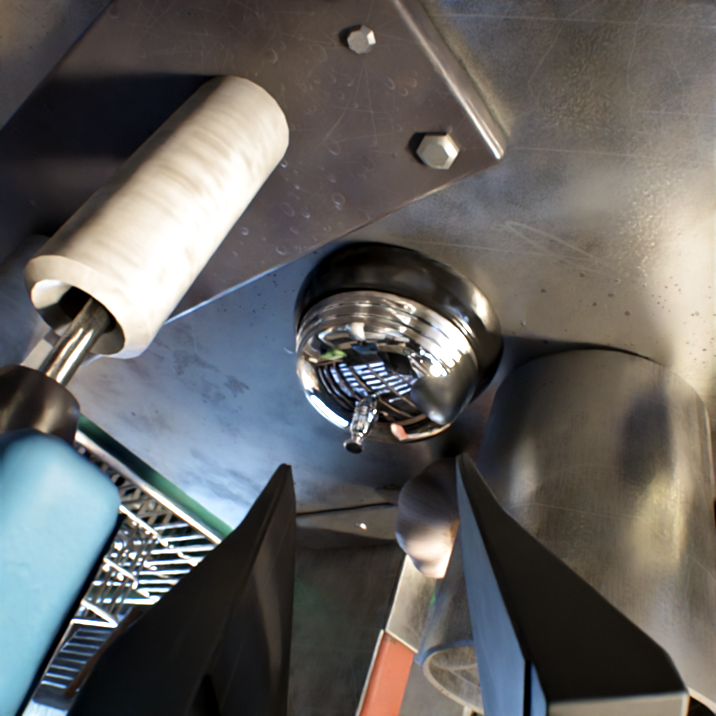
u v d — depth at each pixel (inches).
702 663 6.66
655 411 8.59
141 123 8.21
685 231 7.65
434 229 8.75
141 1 6.94
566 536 7.37
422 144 7.21
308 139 7.70
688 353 9.03
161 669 3.88
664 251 7.94
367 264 8.97
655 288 8.39
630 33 6.23
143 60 7.50
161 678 3.81
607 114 6.90
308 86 7.17
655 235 7.82
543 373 9.46
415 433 9.51
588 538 7.30
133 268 5.49
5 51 8.52
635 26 6.16
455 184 8.13
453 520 11.68
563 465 8.09
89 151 8.83
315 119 7.46
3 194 10.02
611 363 9.11
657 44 6.22
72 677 135.20
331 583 16.37
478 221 8.44
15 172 9.57
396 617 14.62
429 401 8.94
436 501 11.70
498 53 6.76
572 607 4.16
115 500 4.09
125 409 15.20
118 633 139.70
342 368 8.87
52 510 3.67
